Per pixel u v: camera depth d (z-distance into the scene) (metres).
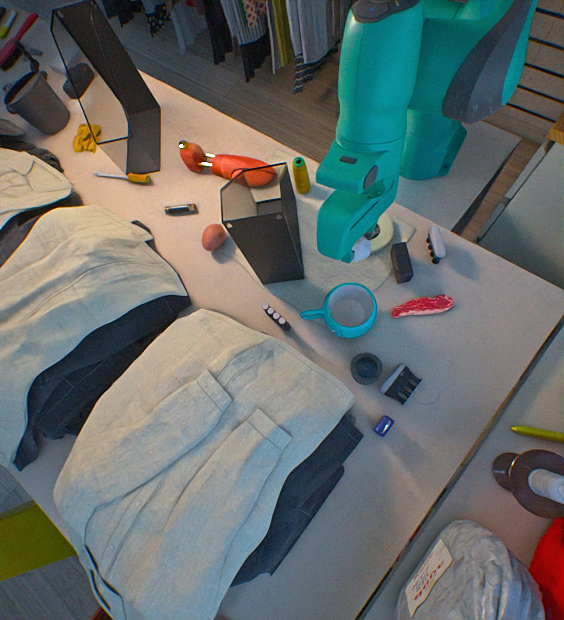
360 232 0.531
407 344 0.824
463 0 1.462
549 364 0.789
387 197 0.568
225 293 0.937
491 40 0.372
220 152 1.058
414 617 0.593
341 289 0.805
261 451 0.663
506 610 0.500
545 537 0.678
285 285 0.912
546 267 1.070
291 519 0.689
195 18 2.146
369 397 0.808
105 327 0.844
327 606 0.720
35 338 0.776
